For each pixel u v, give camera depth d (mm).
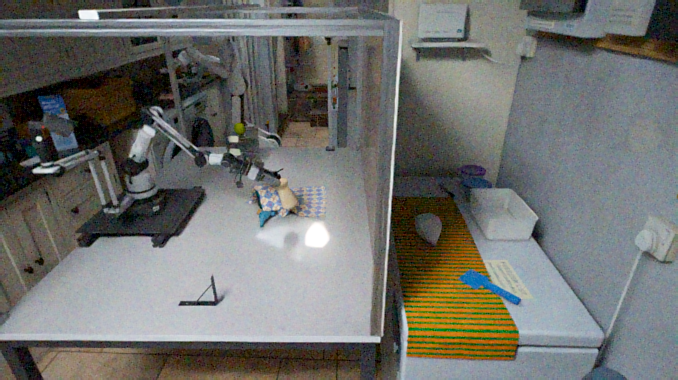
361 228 1633
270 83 4588
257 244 1528
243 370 1943
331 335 1111
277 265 1406
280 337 1113
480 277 1274
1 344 1153
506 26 1761
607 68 1199
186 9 1153
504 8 1728
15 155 2159
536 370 1134
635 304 1066
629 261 1091
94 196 2411
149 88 3807
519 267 1331
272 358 2008
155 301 1239
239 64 3515
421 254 1398
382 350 1882
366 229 1626
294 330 1129
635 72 1078
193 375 1918
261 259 1439
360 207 1799
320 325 1146
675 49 923
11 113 2453
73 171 2216
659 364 981
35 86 2240
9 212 1807
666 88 970
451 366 1141
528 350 1102
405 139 2020
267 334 1115
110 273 1367
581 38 1307
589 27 1168
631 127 1090
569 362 1114
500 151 2029
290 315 1182
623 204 1119
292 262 1422
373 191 1381
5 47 2063
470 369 1143
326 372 1931
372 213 1426
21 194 1872
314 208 1781
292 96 5743
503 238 1472
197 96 3728
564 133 1440
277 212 1758
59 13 1378
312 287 1298
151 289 1291
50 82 2350
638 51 1043
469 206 1725
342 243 1532
